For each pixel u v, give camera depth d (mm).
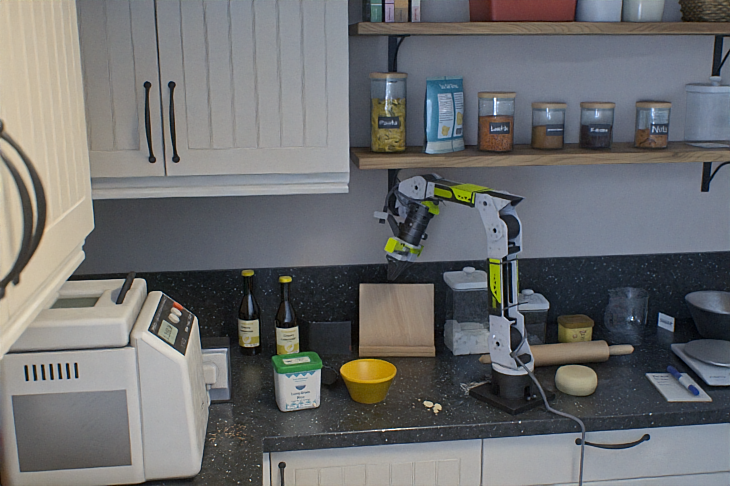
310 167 1832
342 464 1763
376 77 2018
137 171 1785
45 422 1449
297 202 2225
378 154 2049
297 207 2229
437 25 1928
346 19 1767
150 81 1745
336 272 2269
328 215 2245
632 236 2374
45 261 990
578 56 2231
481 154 2041
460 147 2124
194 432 1500
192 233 2208
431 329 2177
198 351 1664
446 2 2153
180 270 2228
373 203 2253
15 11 902
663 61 2264
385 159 1986
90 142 1759
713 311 2194
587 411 1817
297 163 1826
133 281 1651
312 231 2249
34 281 941
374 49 2157
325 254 2269
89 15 1700
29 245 806
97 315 1442
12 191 871
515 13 1972
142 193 1822
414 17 1963
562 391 1915
